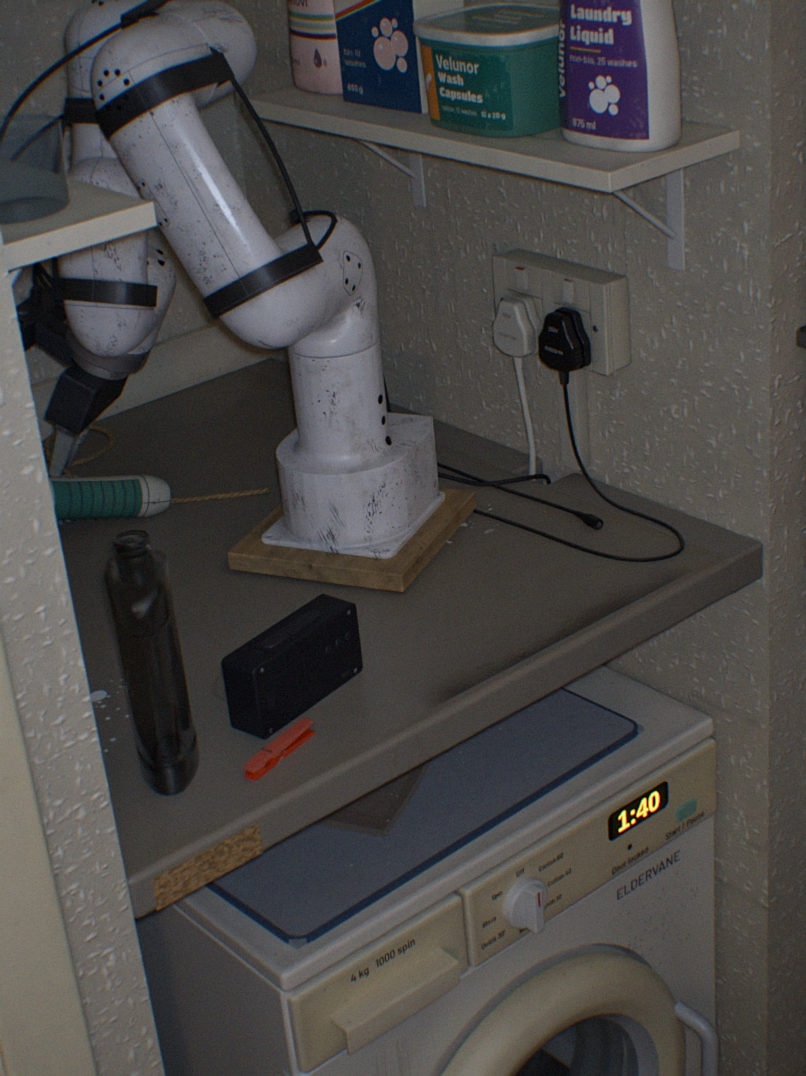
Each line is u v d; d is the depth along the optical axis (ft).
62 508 5.372
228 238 4.515
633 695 5.653
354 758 4.291
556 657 4.653
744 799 5.577
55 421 5.347
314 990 4.674
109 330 5.037
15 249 3.466
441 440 5.950
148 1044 4.094
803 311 4.879
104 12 4.799
